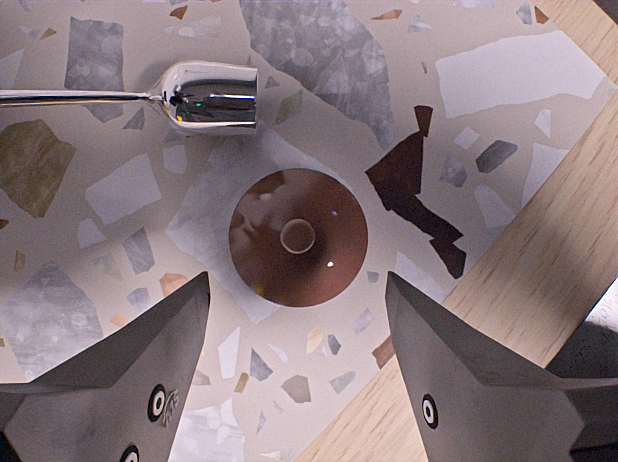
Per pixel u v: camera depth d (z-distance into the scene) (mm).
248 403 163
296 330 164
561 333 167
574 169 169
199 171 165
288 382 164
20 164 164
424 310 100
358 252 157
